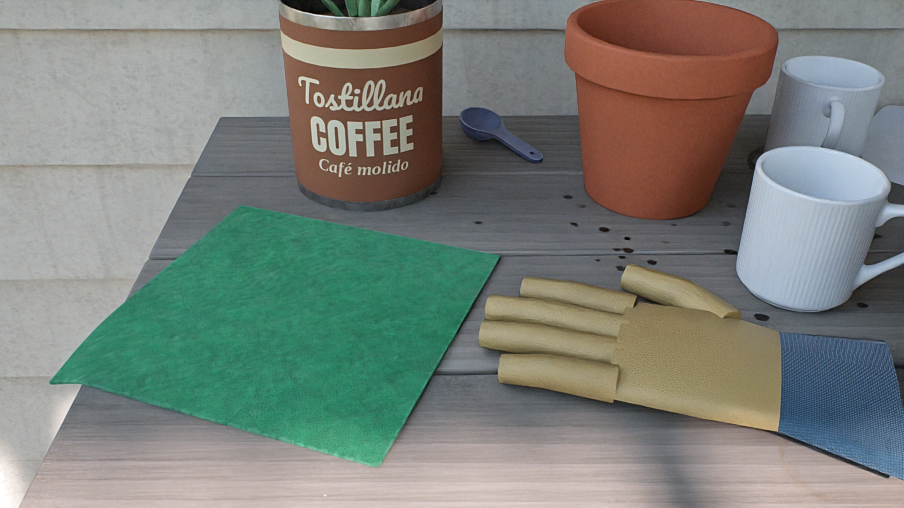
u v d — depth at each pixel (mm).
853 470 444
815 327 551
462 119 795
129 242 960
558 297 547
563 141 798
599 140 650
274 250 620
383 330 539
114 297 1006
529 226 660
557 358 485
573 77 873
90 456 447
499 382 491
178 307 558
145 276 595
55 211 938
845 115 686
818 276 541
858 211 514
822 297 550
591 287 548
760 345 495
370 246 626
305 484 432
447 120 838
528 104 886
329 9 643
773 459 451
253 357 515
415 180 680
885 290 589
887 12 842
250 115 881
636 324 512
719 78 579
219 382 495
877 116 855
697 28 694
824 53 870
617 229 658
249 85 866
